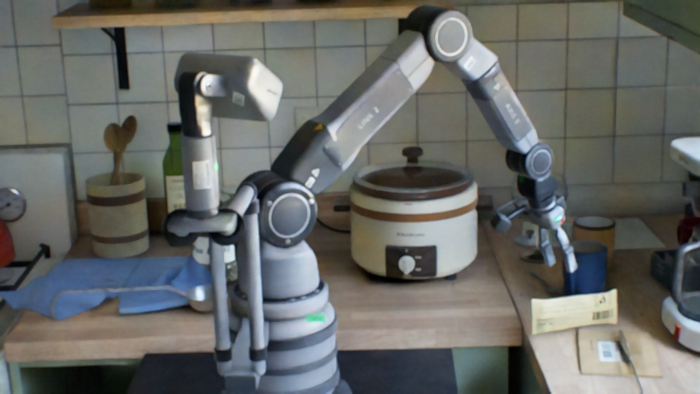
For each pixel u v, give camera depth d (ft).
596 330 6.475
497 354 6.709
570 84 8.303
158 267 7.751
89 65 8.220
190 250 8.101
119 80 8.251
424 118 8.361
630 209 8.600
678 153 6.169
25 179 8.216
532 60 8.249
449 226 7.204
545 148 5.998
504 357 6.715
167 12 7.435
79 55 8.205
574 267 6.289
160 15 7.390
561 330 6.526
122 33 8.156
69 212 8.318
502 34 8.192
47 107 8.304
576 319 6.500
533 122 8.380
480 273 7.471
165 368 6.355
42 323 6.862
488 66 5.686
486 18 8.158
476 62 5.653
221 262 4.637
